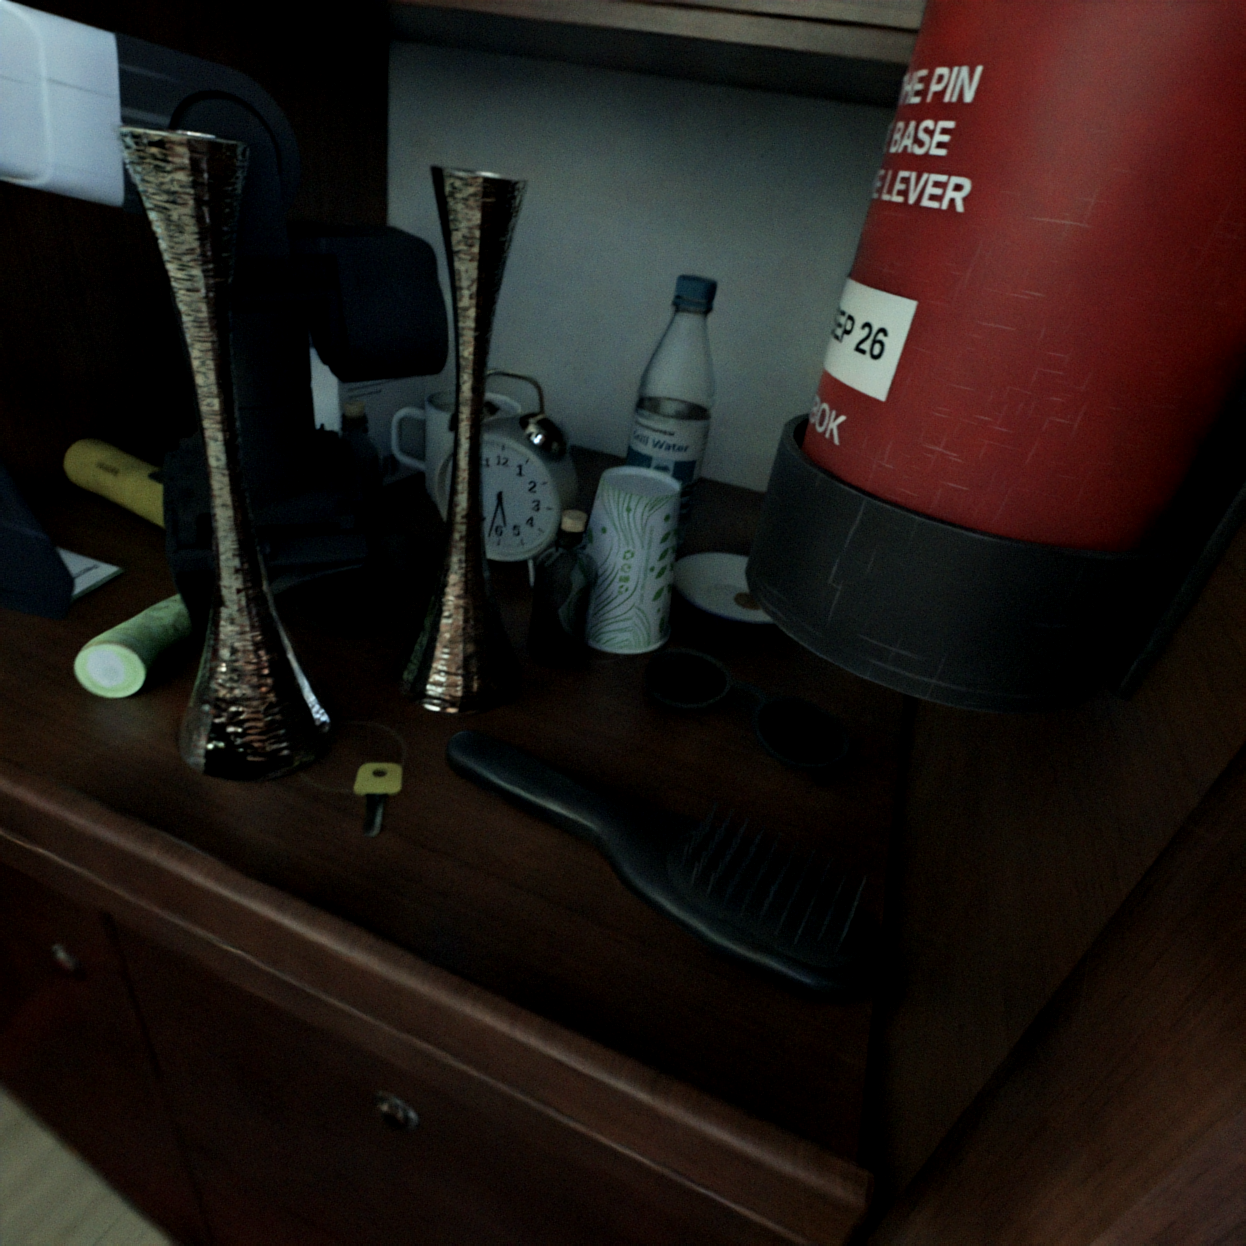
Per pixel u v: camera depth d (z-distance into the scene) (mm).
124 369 622
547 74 748
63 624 464
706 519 749
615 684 492
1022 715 266
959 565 157
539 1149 315
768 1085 287
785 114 701
